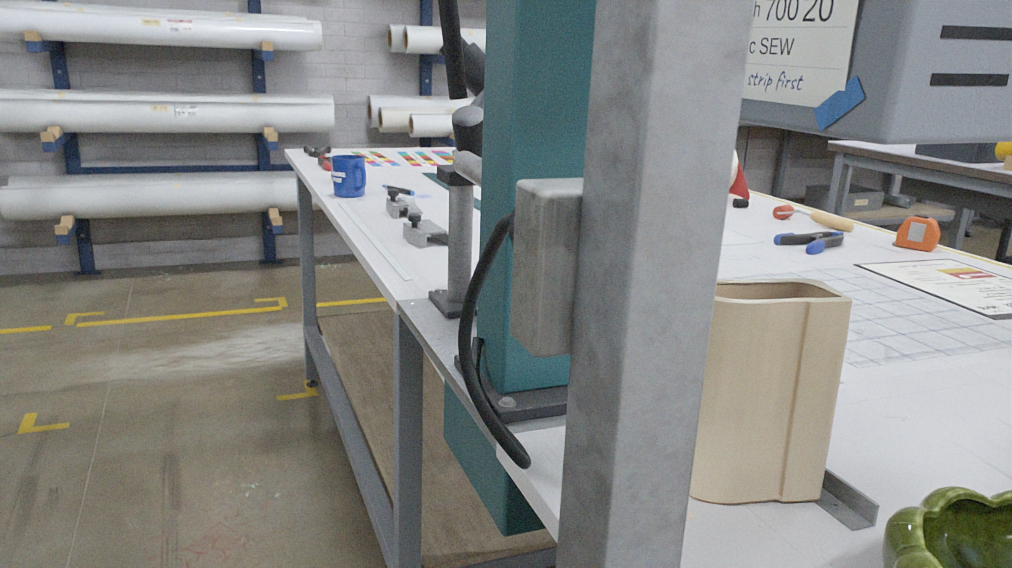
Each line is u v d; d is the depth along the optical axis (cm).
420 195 195.0
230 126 369.1
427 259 139.8
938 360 103.2
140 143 393.5
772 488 68.9
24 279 385.0
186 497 213.5
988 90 53.9
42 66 369.1
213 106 365.4
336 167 186.7
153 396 270.1
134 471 225.0
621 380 40.8
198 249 419.2
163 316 343.5
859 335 110.4
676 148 37.6
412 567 147.7
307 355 276.6
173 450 236.6
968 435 83.4
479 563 153.9
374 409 210.7
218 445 240.2
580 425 45.6
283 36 348.2
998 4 51.9
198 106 363.0
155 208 367.3
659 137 37.1
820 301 63.0
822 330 63.8
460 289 113.7
